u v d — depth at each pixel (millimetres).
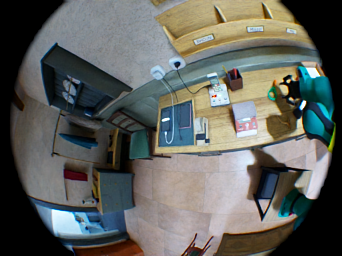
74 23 145
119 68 558
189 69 571
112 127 1885
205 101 609
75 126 1249
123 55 465
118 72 591
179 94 740
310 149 357
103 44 358
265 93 399
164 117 730
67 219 1155
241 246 295
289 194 206
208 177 1151
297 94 161
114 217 1896
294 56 196
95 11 151
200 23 285
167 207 1283
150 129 1352
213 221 860
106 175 1343
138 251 971
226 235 615
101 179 1240
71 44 257
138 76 650
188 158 1387
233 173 996
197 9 218
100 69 528
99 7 140
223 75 593
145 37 373
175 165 1461
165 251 870
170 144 650
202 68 570
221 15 200
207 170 1190
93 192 1184
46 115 795
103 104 772
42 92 499
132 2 176
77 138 1035
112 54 441
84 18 155
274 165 711
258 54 352
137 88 779
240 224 640
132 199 1715
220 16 216
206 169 1202
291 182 242
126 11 214
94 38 300
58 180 775
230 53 409
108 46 381
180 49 376
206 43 330
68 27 141
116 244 951
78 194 1024
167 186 1415
